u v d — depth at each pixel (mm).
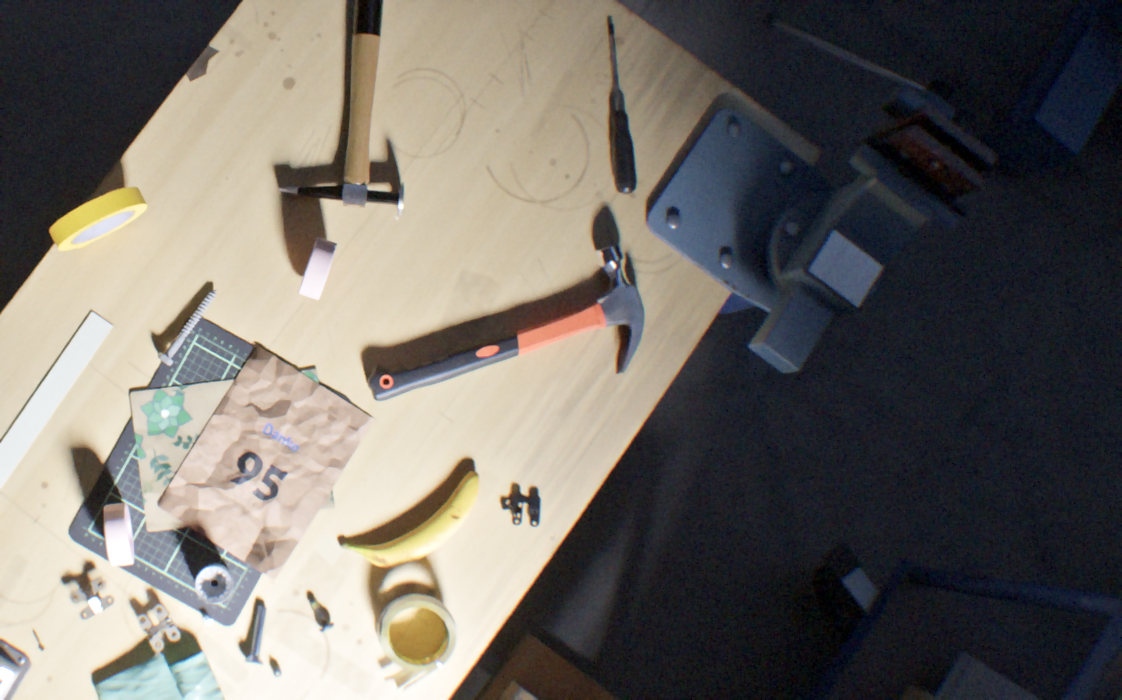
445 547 1589
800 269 1499
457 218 1649
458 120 1668
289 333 1629
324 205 1653
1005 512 2416
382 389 1593
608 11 1689
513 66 1678
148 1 2576
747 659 2381
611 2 1690
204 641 1574
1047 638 2378
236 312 1633
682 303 1632
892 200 1460
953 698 2012
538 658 1684
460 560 1587
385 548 1569
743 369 2463
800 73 2549
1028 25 2564
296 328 1630
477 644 1571
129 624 1577
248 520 1591
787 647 2384
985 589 1873
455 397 1616
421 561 1587
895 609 2112
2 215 2515
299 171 1659
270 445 1604
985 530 2412
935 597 2114
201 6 2574
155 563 1586
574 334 1607
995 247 2495
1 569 1588
